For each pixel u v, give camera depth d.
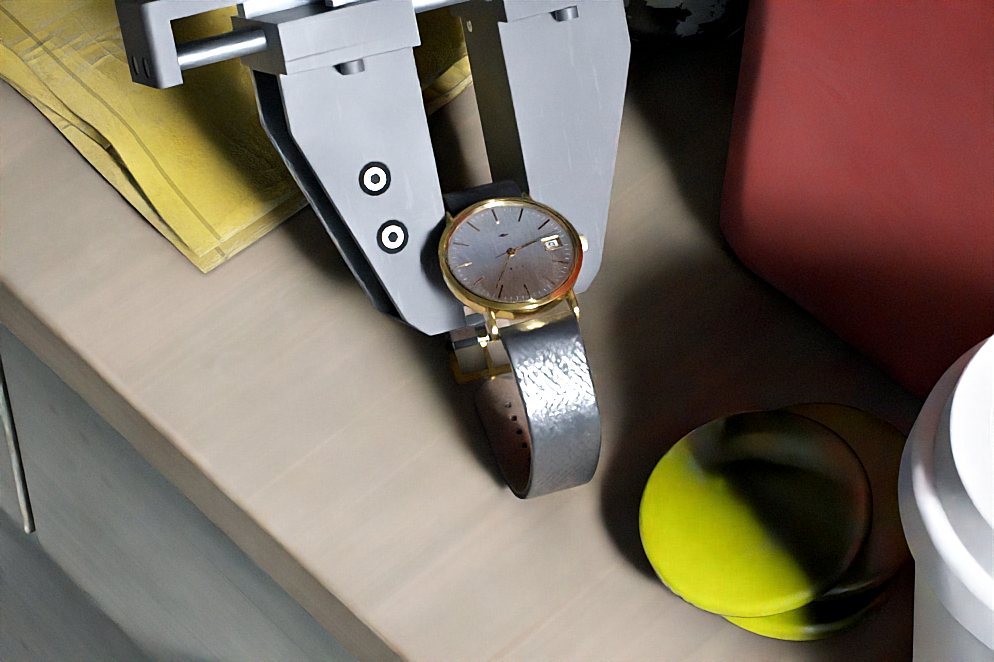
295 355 0.723
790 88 0.680
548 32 0.678
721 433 0.680
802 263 0.719
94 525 0.852
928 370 0.701
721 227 0.741
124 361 0.720
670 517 0.668
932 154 0.651
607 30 0.684
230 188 0.748
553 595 0.678
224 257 0.741
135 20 0.646
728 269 0.743
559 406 0.654
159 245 0.745
